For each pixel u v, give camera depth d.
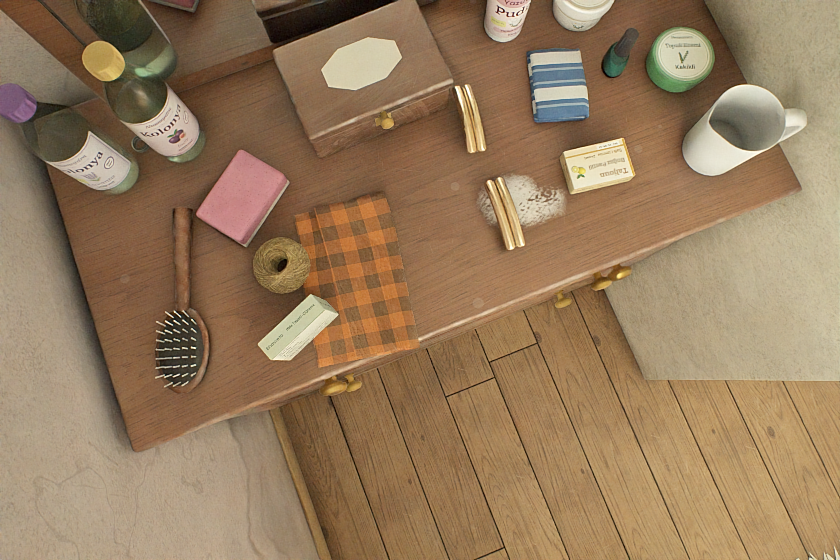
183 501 0.798
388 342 0.697
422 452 1.462
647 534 1.430
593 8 0.723
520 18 0.724
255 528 1.022
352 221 0.722
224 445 1.028
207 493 0.884
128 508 0.662
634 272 1.310
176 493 0.787
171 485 0.782
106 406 0.699
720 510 1.439
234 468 1.033
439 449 1.464
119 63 0.556
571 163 0.720
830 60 0.631
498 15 0.716
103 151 0.649
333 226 0.721
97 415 0.672
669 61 0.736
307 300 0.641
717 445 1.466
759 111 0.684
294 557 1.170
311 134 0.671
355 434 1.468
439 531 1.433
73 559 0.543
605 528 1.433
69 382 0.643
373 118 0.688
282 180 0.711
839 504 1.443
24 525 0.499
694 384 1.491
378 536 1.428
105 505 0.622
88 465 0.620
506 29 0.740
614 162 0.720
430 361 1.500
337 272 0.713
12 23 0.622
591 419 1.475
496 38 0.764
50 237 0.720
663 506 1.441
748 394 1.487
